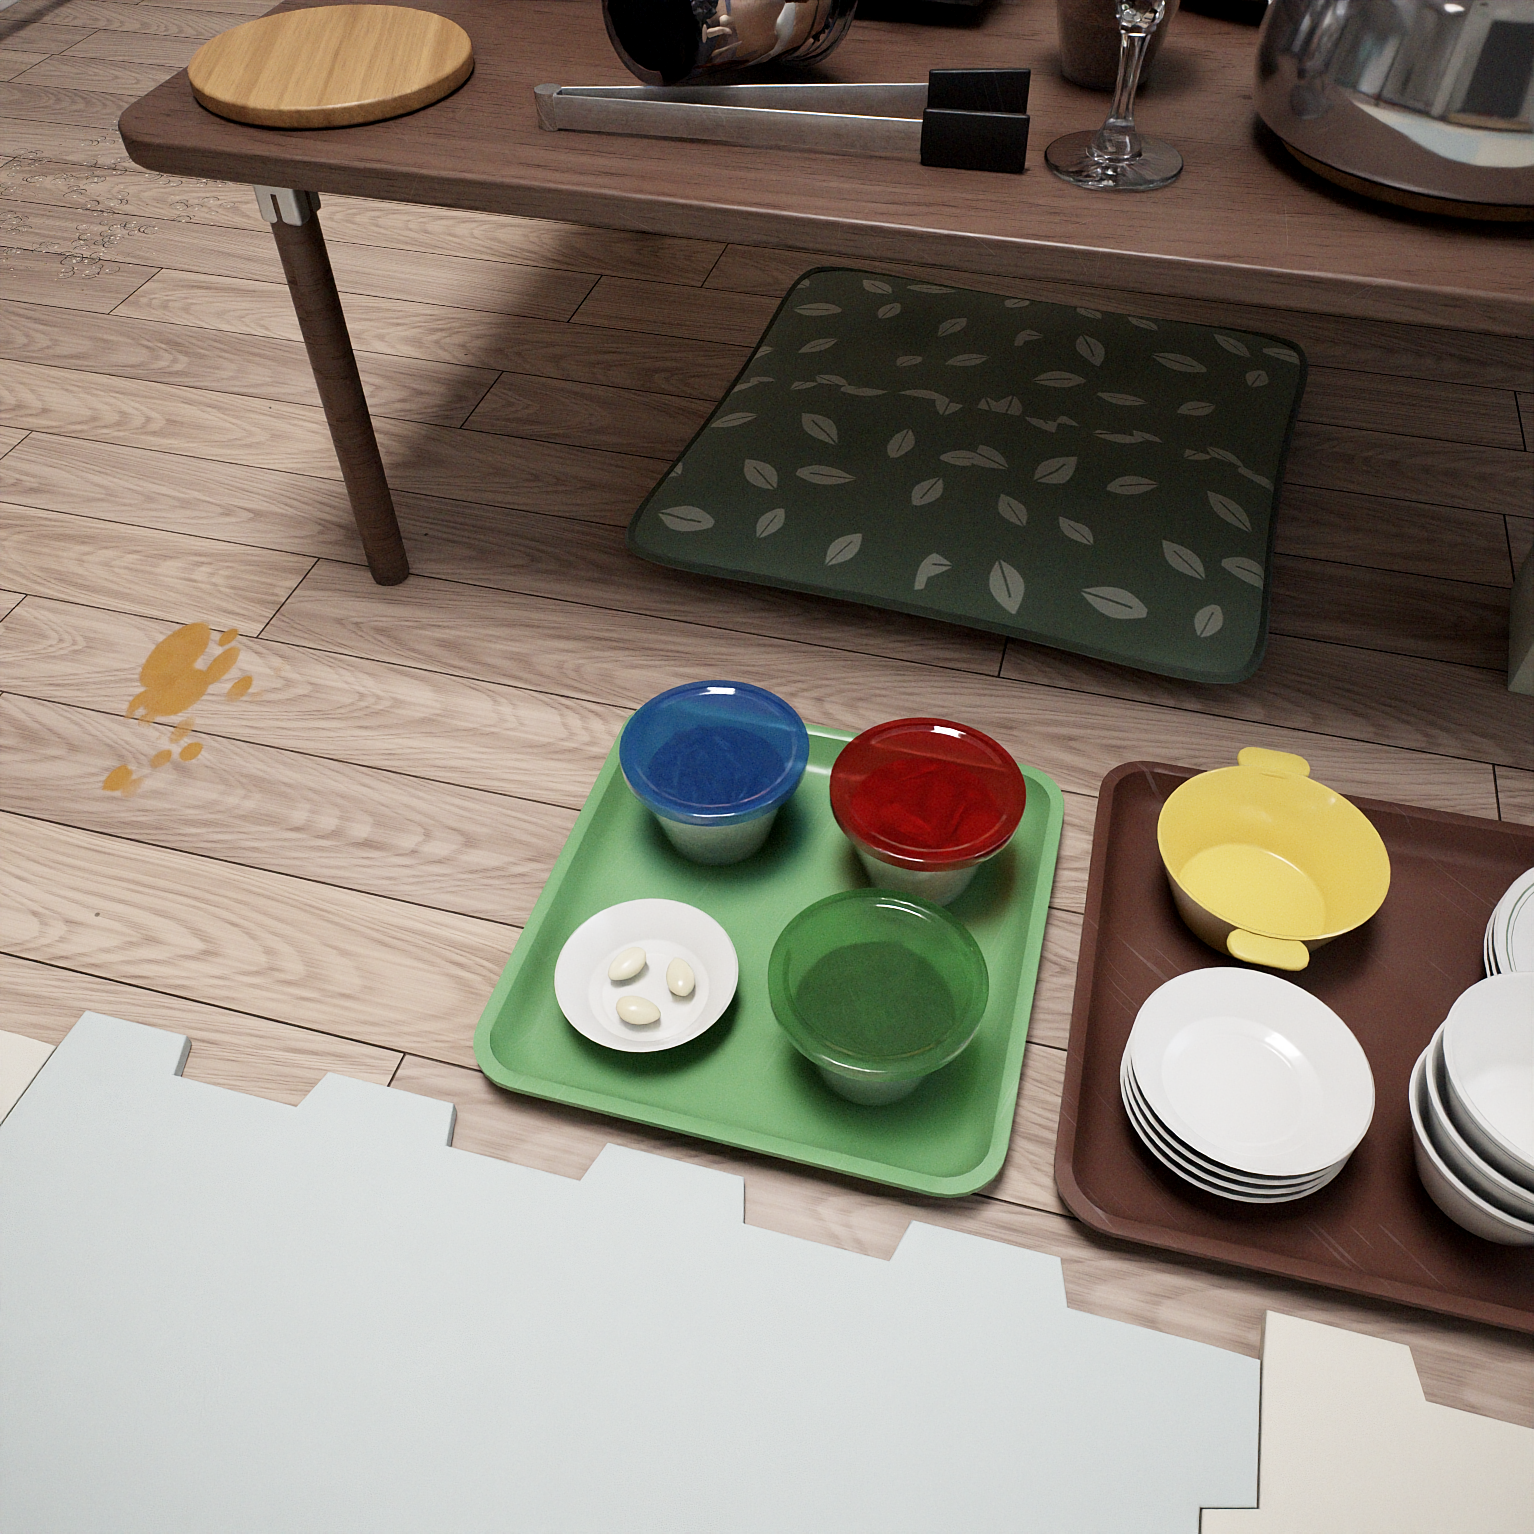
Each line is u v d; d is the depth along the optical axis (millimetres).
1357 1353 584
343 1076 680
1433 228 604
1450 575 955
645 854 785
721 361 1158
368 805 817
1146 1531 538
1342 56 584
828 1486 550
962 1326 593
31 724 867
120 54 1654
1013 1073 664
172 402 1122
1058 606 879
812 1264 612
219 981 731
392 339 1188
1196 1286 614
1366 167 598
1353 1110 616
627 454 1065
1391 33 566
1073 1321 594
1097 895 738
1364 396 1112
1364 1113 610
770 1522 541
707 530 940
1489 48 547
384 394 1128
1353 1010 709
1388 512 1005
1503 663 892
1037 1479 551
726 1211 630
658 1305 600
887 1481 551
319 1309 601
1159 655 857
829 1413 569
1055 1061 693
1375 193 618
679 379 1139
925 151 648
